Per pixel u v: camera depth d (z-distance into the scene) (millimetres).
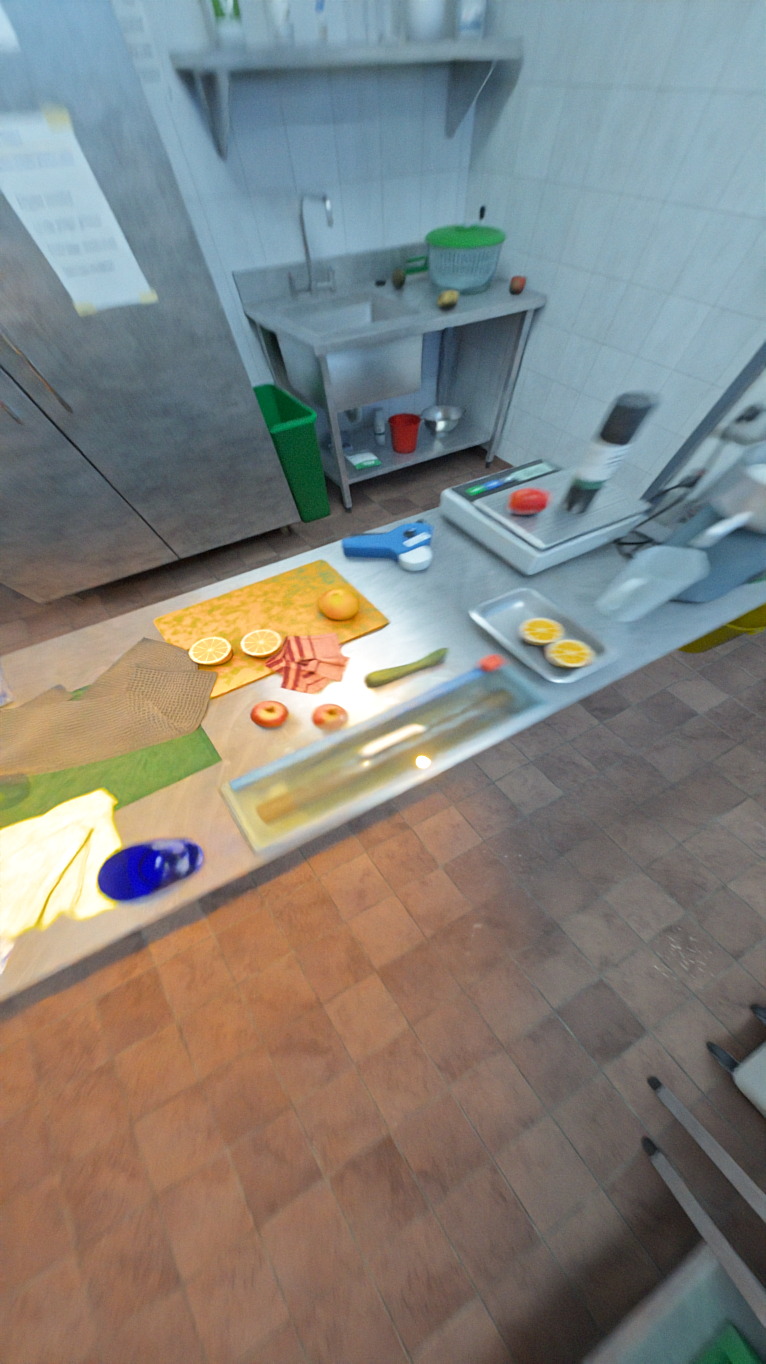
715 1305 701
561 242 1450
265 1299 834
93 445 1235
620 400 521
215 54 972
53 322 964
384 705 621
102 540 1534
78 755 575
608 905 1202
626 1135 951
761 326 1189
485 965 1128
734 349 1268
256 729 602
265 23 1078
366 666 660
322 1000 1092
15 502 1276
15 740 581
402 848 1294
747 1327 688
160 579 1958
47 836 496
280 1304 830
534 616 711
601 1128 957
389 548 758
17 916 458
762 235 1081
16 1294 842
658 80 1054
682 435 1537
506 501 729
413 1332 810
